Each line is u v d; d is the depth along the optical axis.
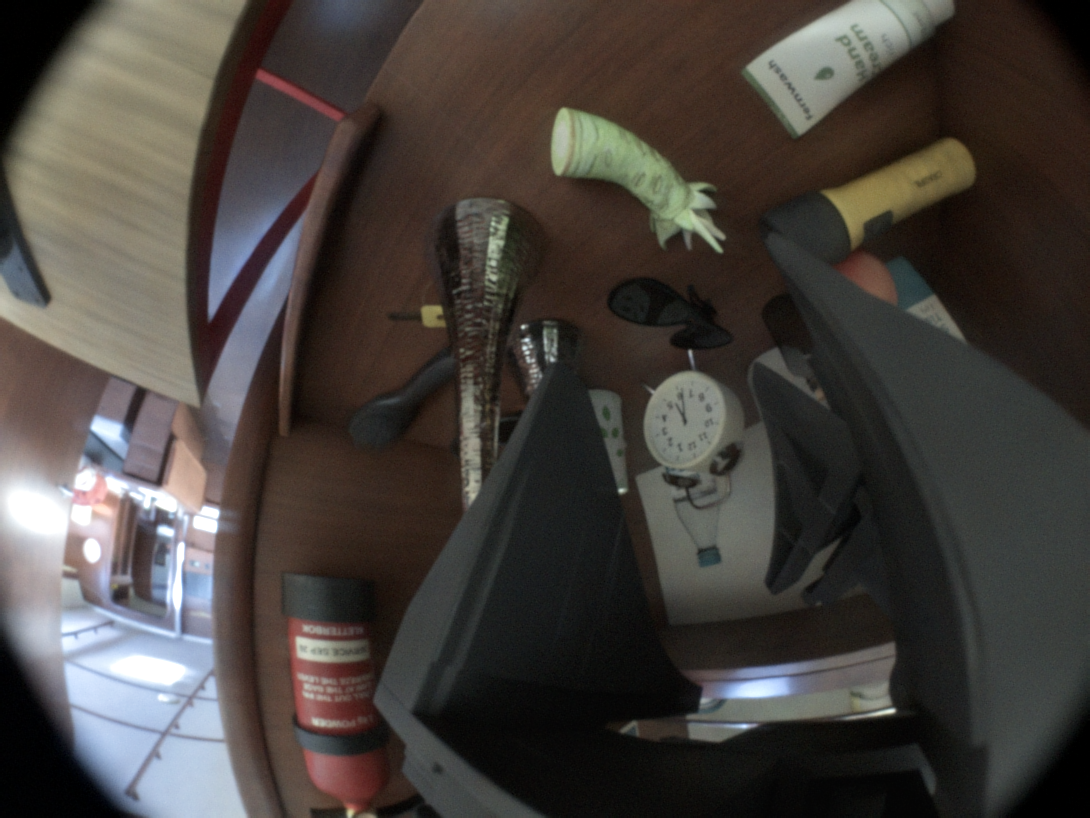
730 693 0.279
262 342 1.286
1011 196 0.073
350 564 0.312
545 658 0.052
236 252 0.848
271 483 0.286
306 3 0.304
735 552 0.562
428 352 0.282
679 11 0.086
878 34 0.057
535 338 0.262
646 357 0.335
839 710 0.303
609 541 0.074
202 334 0.189
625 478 0.352
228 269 0.891
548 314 0.263
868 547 0.089
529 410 0.074
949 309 0.238
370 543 0.342
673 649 0.433
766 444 0.562
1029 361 0.115
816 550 0.107
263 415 0.299
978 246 0.137
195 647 1.381
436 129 0.129
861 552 0.092
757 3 0.075
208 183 0.097
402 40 0.086
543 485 0.067
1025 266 0.088
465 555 0.053
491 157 0.149
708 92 0.122
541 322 0.264
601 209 0.186
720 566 0.576
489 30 0.091
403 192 0.155
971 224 0.133
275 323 0.348
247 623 0.192
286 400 0.250
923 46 0.059
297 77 0.468
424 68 0.101
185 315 0.141
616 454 0.355
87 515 1.024
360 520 0.346
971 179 0.098
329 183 0.111
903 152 0.130
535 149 0.148
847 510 0.098
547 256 0.214
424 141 0.133
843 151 0.142
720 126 0.139
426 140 0.133
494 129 0.135
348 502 0.346
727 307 0.279
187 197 0.084
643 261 0.226
